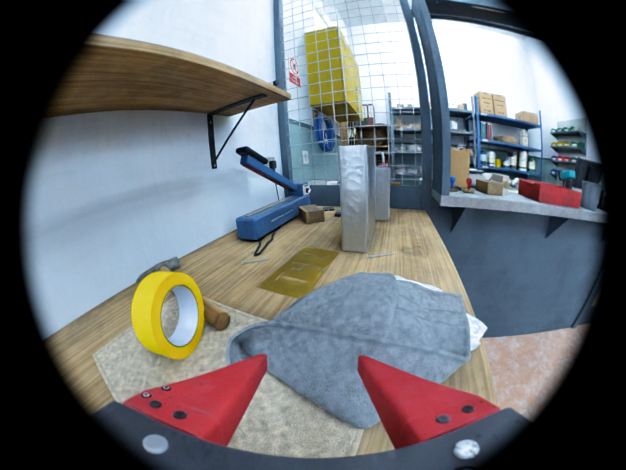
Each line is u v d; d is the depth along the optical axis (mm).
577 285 499
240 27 562
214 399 50
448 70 2076
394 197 876
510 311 767
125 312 266
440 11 443
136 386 135
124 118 303
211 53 488
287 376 176
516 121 1607
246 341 219
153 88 264
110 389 112
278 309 308
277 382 180
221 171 646
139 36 240
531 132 1774
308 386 159
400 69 2369
